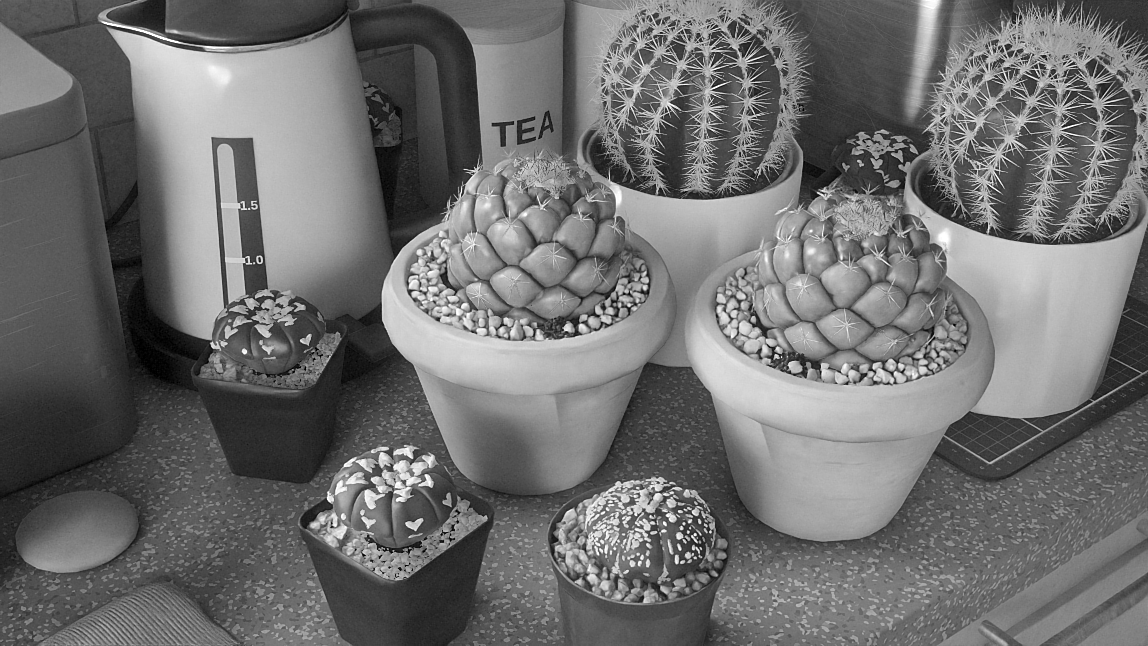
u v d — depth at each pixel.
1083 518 0.828
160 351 0.899
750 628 0.740
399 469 0.687
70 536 0.776
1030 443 0.867
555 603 0.752
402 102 1.188
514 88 1.031
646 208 0.874
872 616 0.748
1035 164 0.809
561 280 0.754
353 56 0.868
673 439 0.870
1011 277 0.833
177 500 0.815
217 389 0.790
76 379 0.810
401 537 0.663
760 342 0.743
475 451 0.805
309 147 0.847
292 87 0.828
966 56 0.864
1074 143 0.805
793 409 0.715
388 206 1.060
